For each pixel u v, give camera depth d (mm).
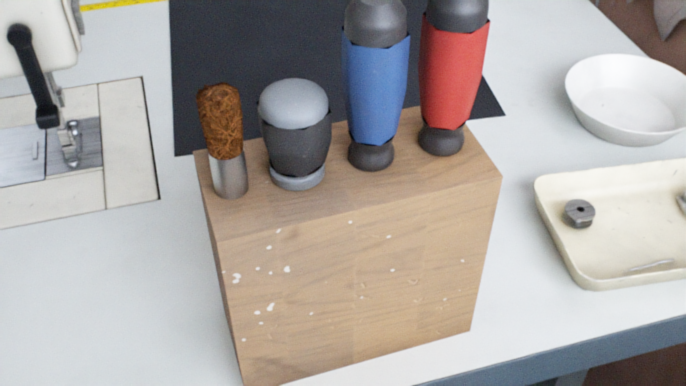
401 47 337
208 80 696
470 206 396
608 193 585
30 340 483
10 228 556
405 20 330
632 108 670
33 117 656
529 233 557
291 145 351
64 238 549
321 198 374
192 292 513
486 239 423
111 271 526
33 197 581
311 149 356
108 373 465
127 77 703
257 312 400
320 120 349
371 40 327
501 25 777
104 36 755
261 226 359
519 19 786
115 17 783
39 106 518
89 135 638
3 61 498
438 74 358
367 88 347
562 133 645
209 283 519
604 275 525
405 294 435
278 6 799
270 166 383
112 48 739
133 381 461
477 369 469
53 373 465
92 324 492
